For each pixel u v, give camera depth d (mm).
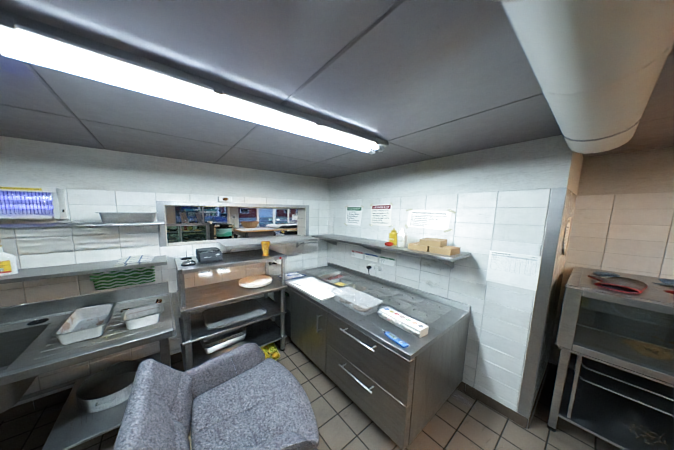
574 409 1135
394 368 970
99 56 471
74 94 672
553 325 1470
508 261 1159
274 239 1907
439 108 744
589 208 1375
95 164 1263
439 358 1098
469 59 505
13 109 776
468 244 1307
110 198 1317
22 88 641
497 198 1184
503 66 528
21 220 1124
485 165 1216
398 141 1093
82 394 1151
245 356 1167
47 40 427
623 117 569
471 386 1341
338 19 403
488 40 449
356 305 1352
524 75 562
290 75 570
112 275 1298
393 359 972
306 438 814
